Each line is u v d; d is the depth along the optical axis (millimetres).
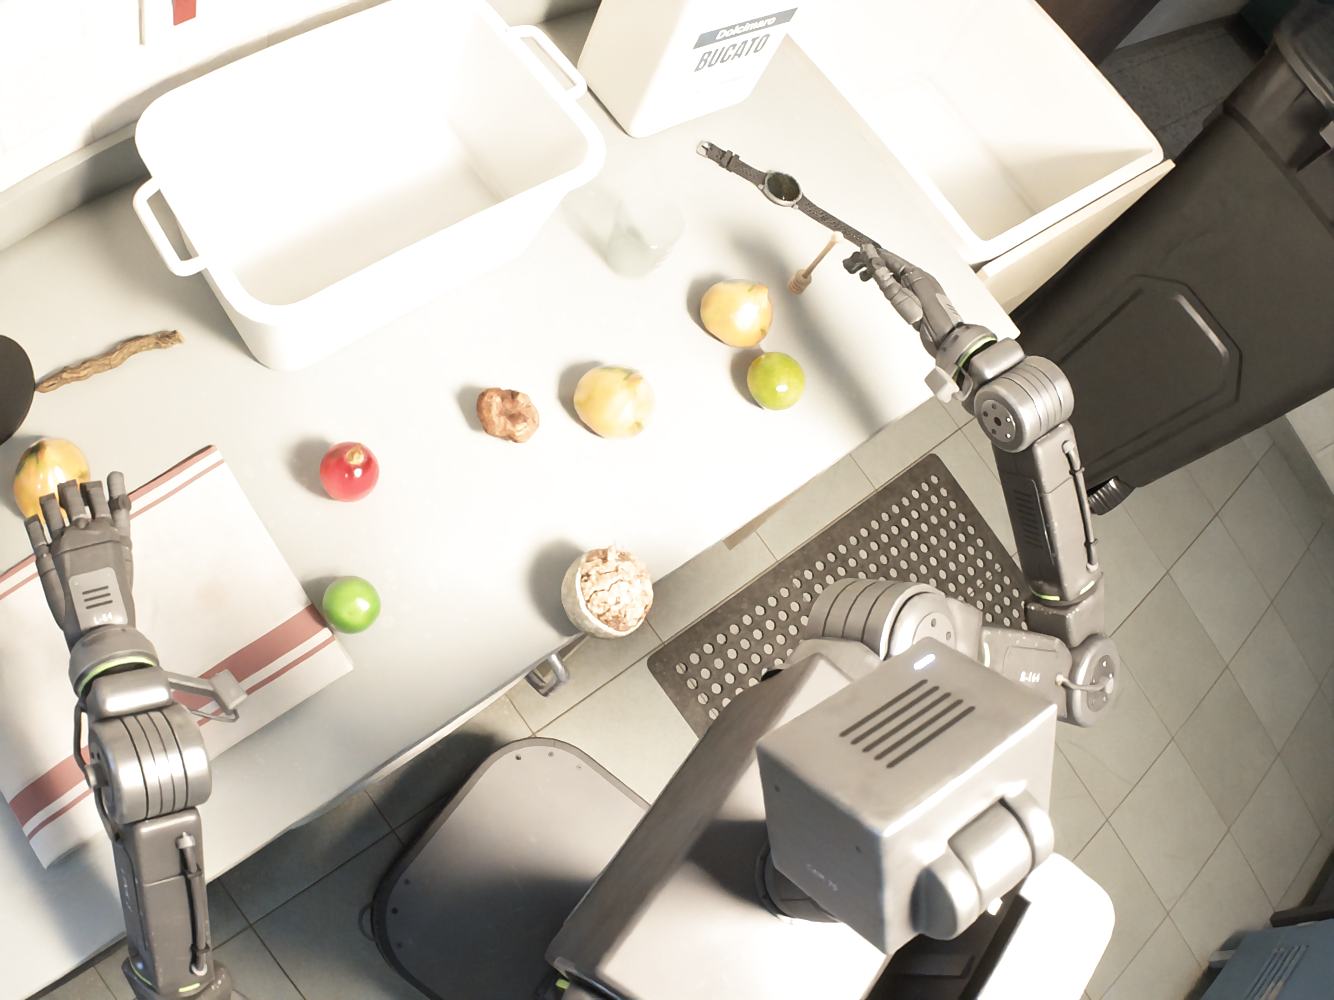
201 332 909
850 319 1170
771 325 1129
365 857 1619
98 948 694
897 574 2154
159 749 561
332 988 1520
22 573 772
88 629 594
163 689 591
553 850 1490
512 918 1433
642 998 586
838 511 2159
